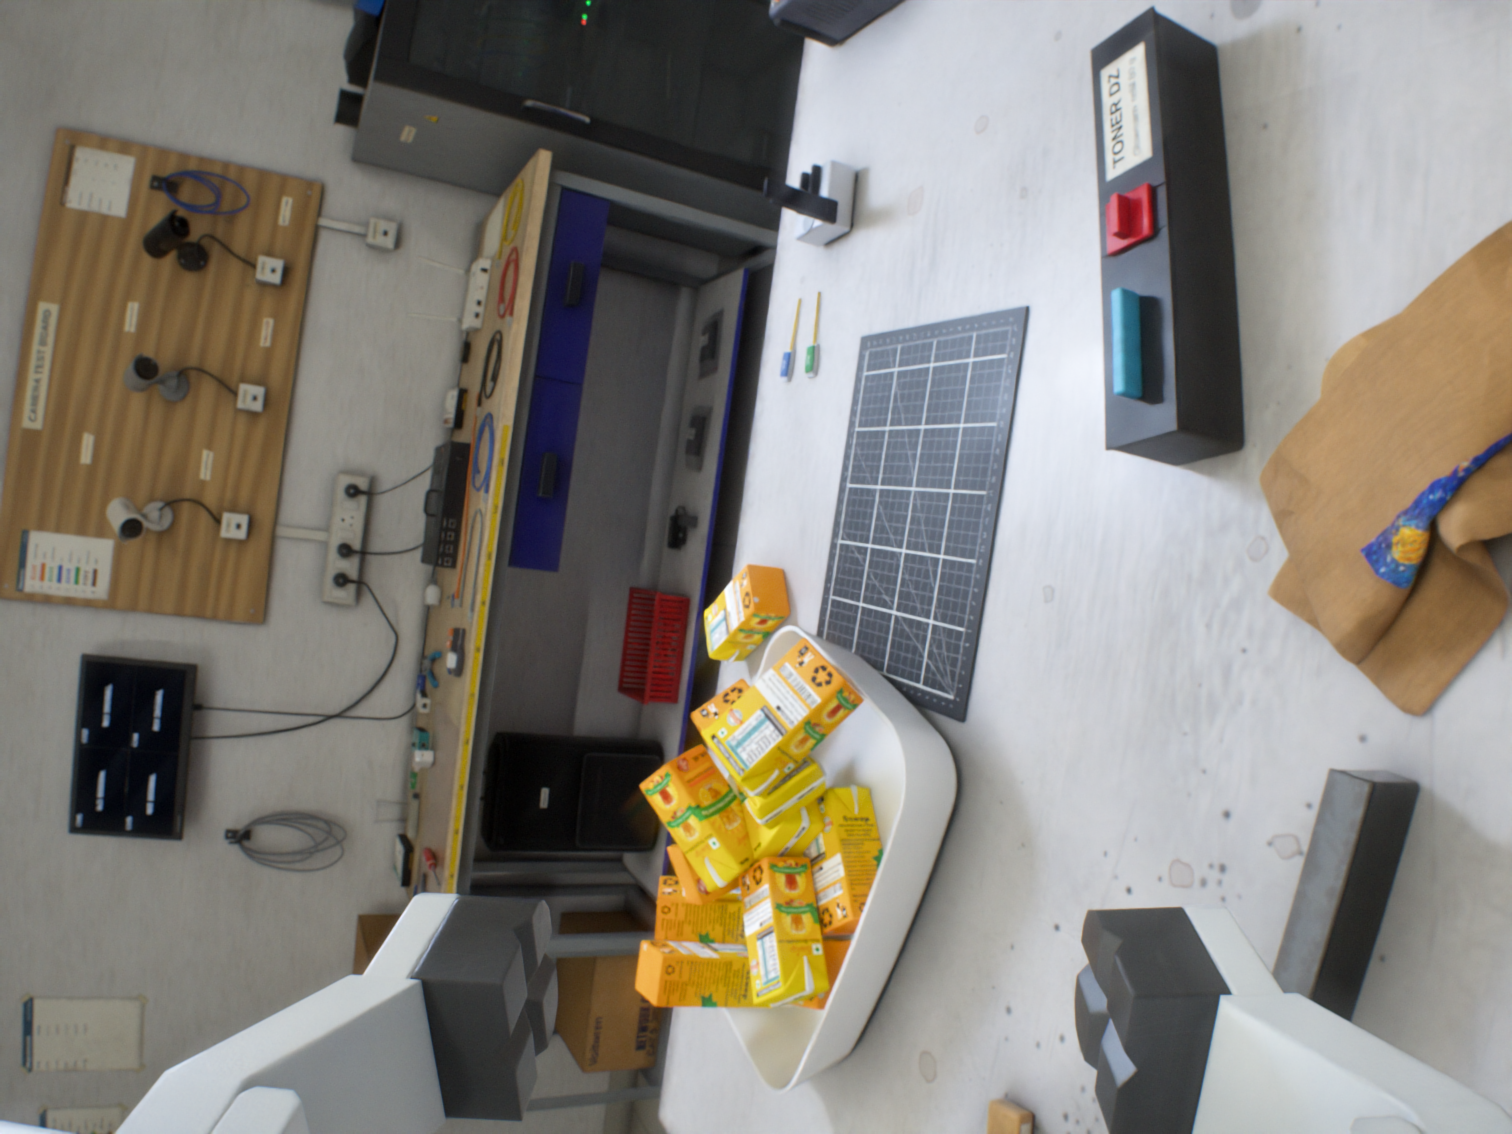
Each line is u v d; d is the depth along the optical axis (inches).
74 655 90.57
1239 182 21.16
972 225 30.00
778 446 40.10
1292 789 18.68
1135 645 22.75
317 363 97.92
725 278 106.27
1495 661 15.45
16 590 87.32
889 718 26.83
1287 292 19.87
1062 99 26.74
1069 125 26.41
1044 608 25.62
